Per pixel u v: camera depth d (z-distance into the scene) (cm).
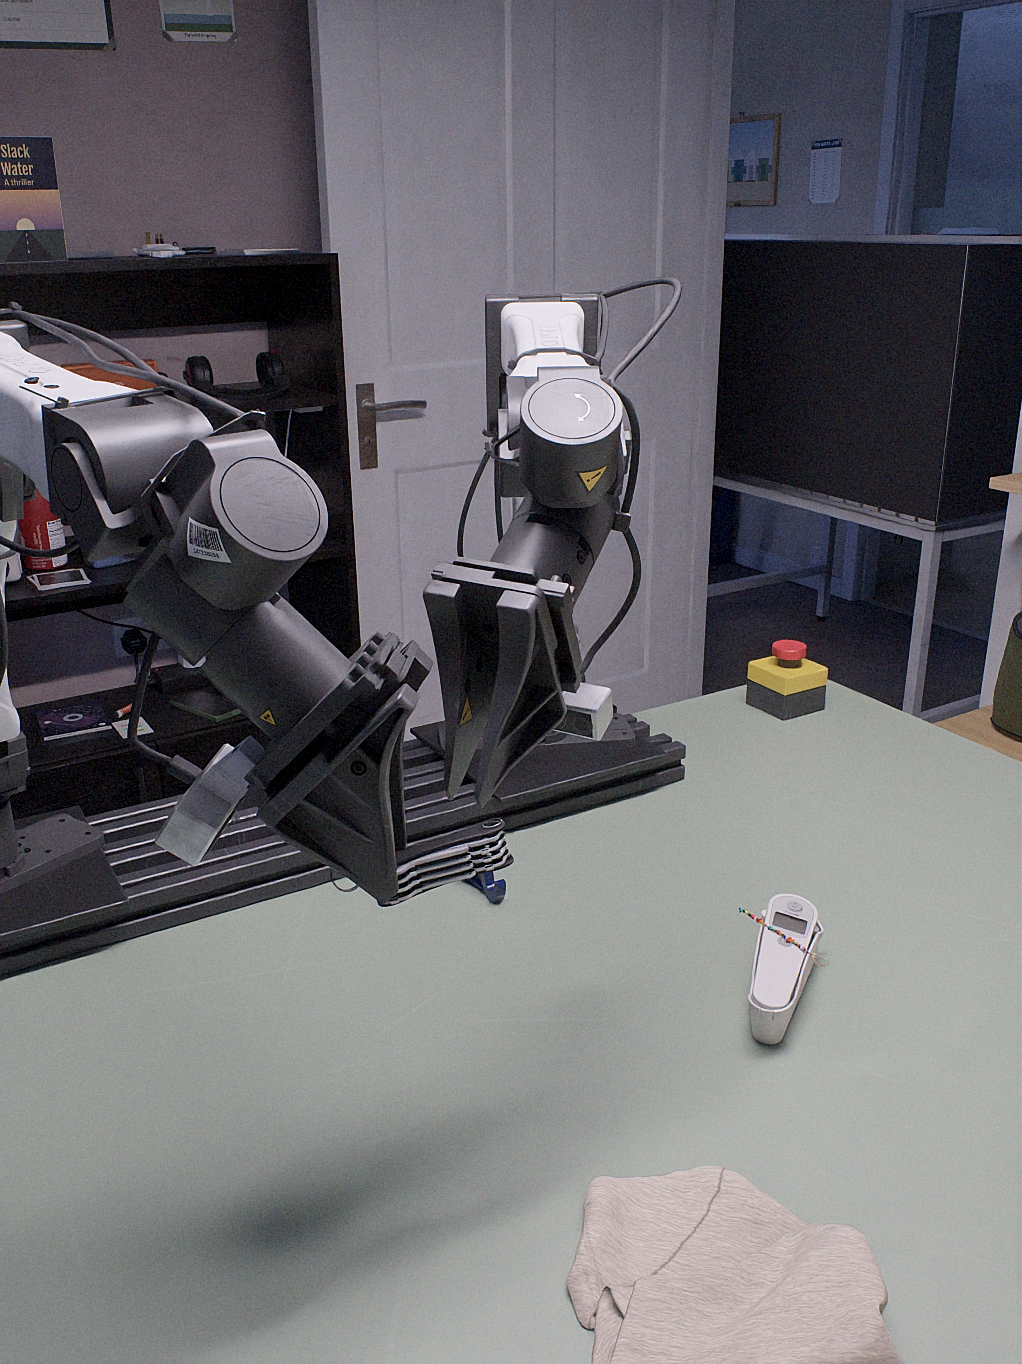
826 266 275.9
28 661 248.3
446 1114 78.1
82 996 90.4
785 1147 74.9
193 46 227.8
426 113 229.9
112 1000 89.9
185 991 91.0
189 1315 63.4
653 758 119.3
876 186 398.2
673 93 260.0
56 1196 71.4
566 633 66.4
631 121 256.4
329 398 226.4
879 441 273.1
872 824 115.1
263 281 245.9
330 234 226.5
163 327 241.7
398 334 241.7
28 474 64.0
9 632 244.4
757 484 312.4
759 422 306.2
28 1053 84.1
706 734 135.7
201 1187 72.1
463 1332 62.4
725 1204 69.2
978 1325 62.2
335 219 226.2
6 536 80.6
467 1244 67.9
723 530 489.7
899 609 435.0
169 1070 82.4
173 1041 85.3
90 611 252.0
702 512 307.4
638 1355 59.6
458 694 66.3
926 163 411.6
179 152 232.7
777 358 295.9
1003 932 97.2
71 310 227.9
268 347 254.7
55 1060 83.4
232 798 61.7
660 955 94.9
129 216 231.6
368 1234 68.7
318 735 61.5
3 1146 75.4
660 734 125.9
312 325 230.3
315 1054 83.9
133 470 57.3
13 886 96.5
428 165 233.5
